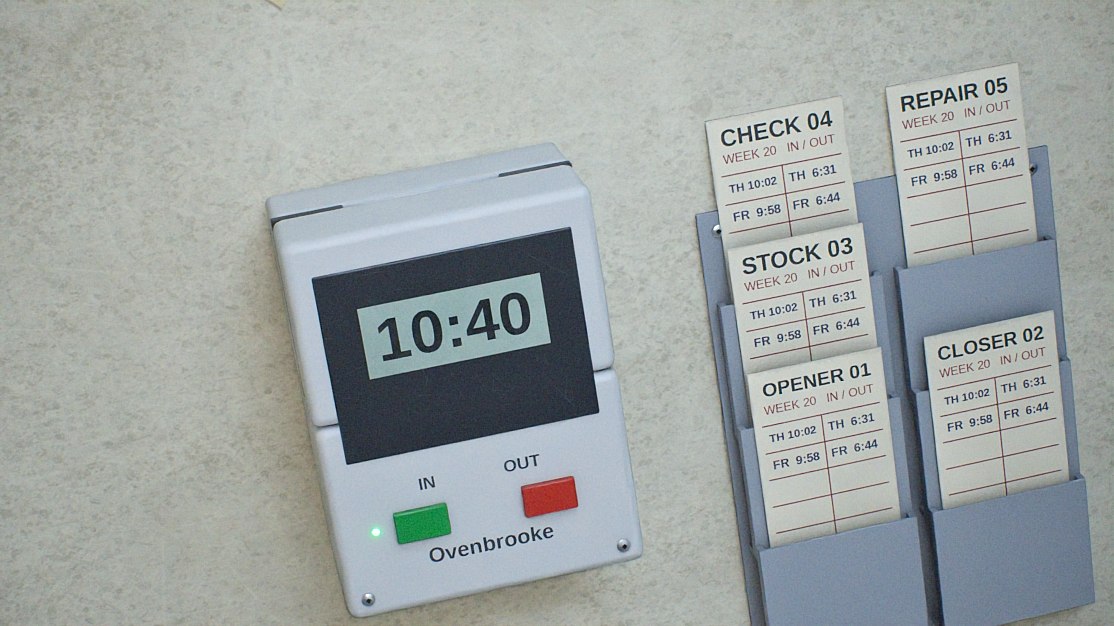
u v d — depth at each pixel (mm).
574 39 1489
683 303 1547
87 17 1435
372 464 1420
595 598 1591
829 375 1548
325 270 1384
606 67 1497
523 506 1443
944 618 1600
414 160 1492
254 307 1500
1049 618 1653
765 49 1511
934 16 1524
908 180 1542
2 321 1475
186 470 1521
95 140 1455
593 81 1498
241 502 1532
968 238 1558
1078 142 1563
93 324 1485
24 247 1465
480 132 1494
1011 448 1582
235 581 1546
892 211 1547
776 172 1527
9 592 1522
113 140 1457
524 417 1427
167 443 1514
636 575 1592
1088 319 1598
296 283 1383
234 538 1538
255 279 1495
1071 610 1655
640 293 1540
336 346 1396
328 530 1530
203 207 1478
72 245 1470
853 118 1533
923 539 1614
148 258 1480
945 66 1534
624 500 1453
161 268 1483
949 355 1558
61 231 1467
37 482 1506
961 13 1526
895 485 1575
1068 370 1576
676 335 1552
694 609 1605
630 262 1533
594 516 1452
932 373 1559
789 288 1536
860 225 1534
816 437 1557
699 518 1588
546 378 1422
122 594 1535
